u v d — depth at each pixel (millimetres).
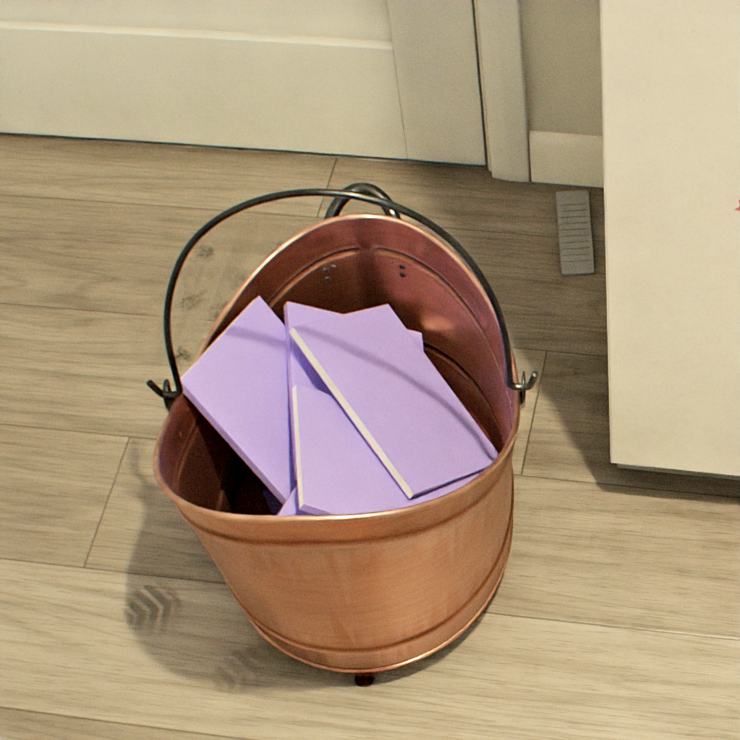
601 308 2344
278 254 2050
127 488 2187
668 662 2051
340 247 2087
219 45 2353
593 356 2299
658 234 1789
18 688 2031
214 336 2007
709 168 1708
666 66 1613
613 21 1578
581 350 2305
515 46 2278
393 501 1972
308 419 1964
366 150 2481
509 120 2383
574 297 2354
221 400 1962
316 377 2043
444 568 1846
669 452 2071
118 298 2359
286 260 2064
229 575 1856
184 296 2358
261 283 2055
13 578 2114
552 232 2419
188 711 2015
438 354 2183
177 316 2341
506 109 2368
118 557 2131
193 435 1968
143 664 2049
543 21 2257
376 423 2003
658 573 2117
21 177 2489
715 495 2179
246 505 2115
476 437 2110
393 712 2015
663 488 2185
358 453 1982
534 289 2362
